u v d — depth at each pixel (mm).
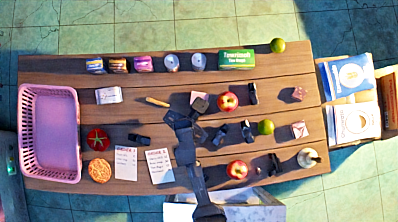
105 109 1125
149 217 1603
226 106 1175
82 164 1018
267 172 1159
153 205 1640
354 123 1420
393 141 2100
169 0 2154
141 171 1068
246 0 2271
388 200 1925
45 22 1893
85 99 1118
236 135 1202
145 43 2013
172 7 2141
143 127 1135
